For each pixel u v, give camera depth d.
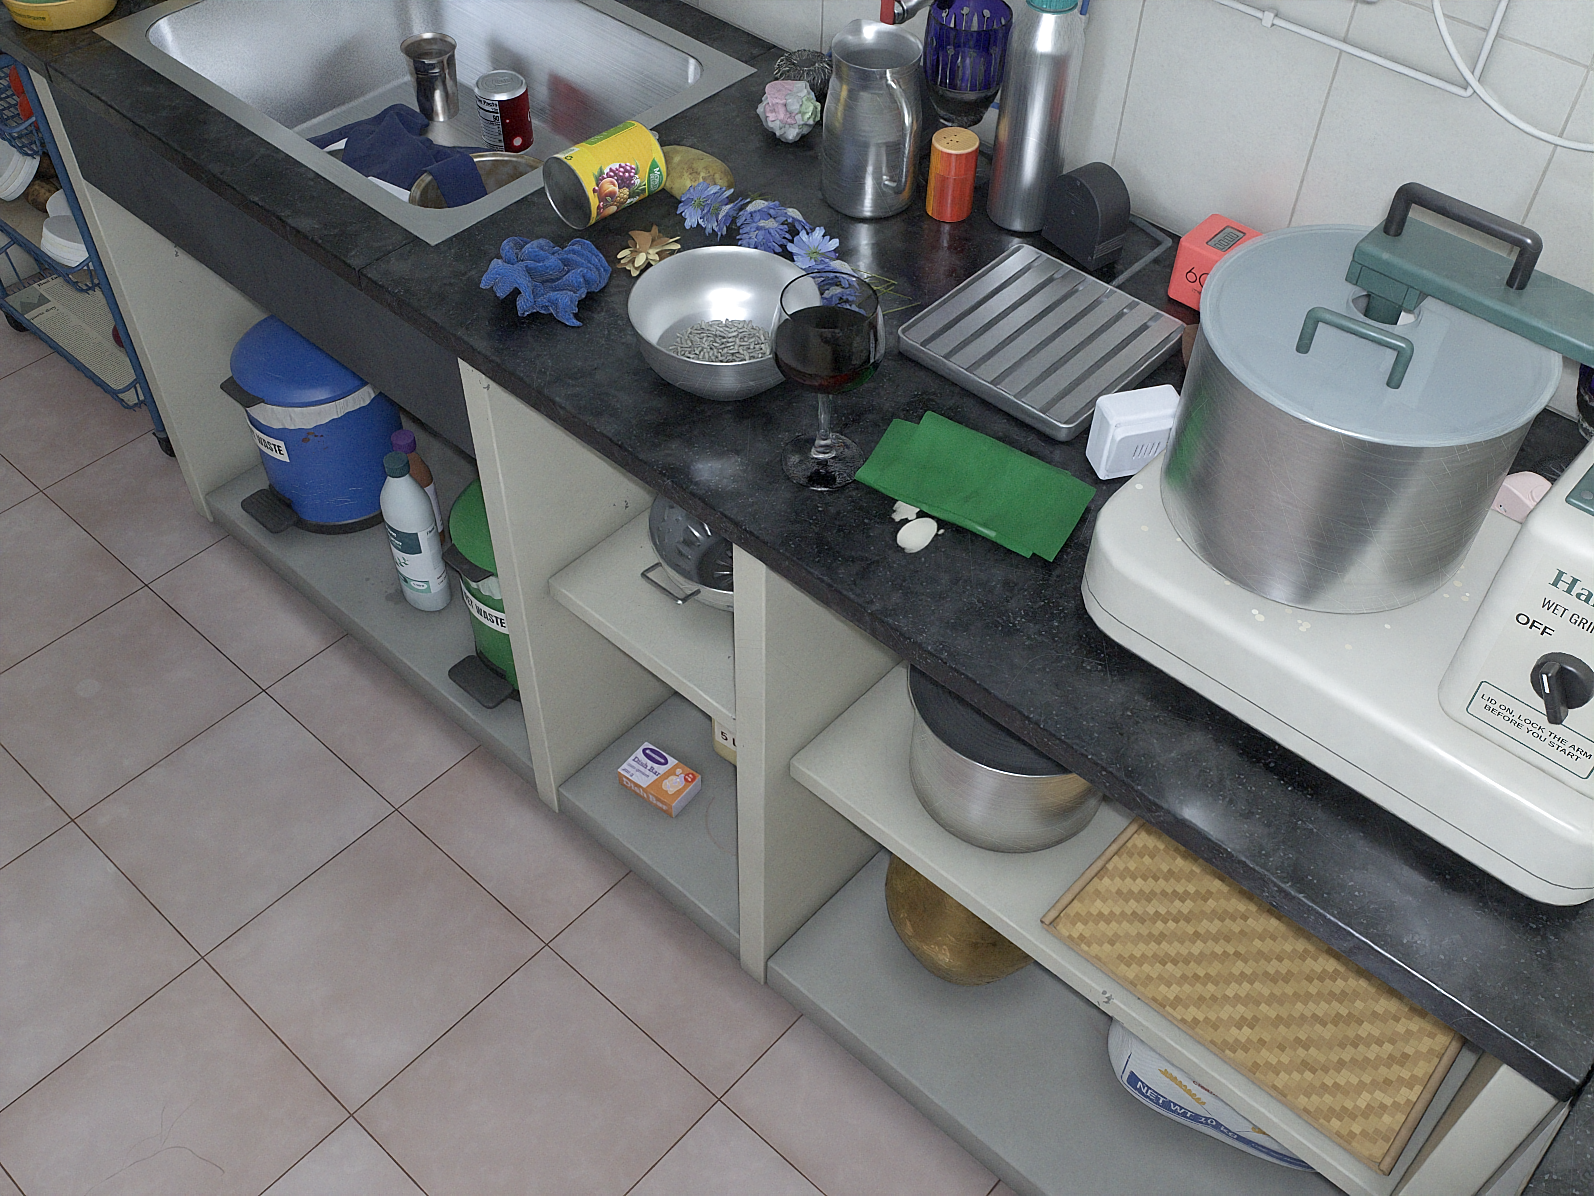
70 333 2.607
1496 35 1.254
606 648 1.967
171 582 2.369
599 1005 1.907
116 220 2.055
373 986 1.920
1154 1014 1.433
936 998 1.856
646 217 1.585
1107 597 1.163
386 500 2.116
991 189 1.568
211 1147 1.780
